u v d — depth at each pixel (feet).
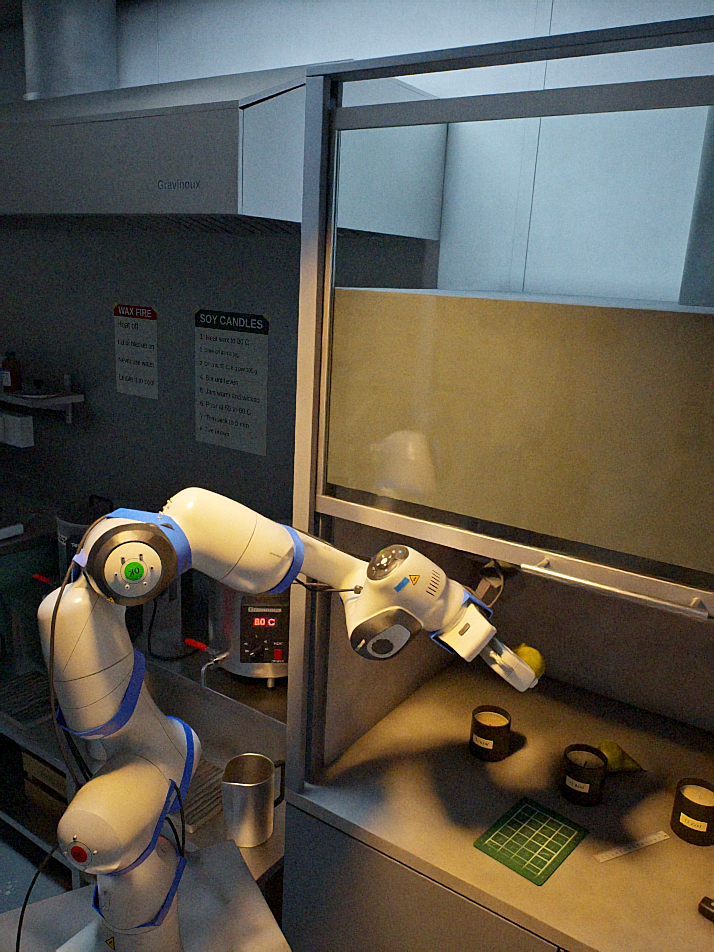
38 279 9.104
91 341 8.767
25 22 6.805
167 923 3.526
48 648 3.168
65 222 8.072
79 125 4.762
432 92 5.901
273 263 7.074
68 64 6.784
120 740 3.426
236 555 3.357
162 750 3.432
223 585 6.528
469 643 3.609
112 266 8.325
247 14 6.726
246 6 6.716
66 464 9.491
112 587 3.018
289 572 3.551
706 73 4.849
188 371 7.970
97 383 8.849
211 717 6.927
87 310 8.703
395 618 3.617
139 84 7.607
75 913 4.079
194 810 6.286
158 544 3.091
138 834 3.154
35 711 7.454
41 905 4.118
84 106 5.218
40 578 7.793
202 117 4.195
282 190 4.451
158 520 3.196
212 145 4.193
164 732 3.436
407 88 5.321
